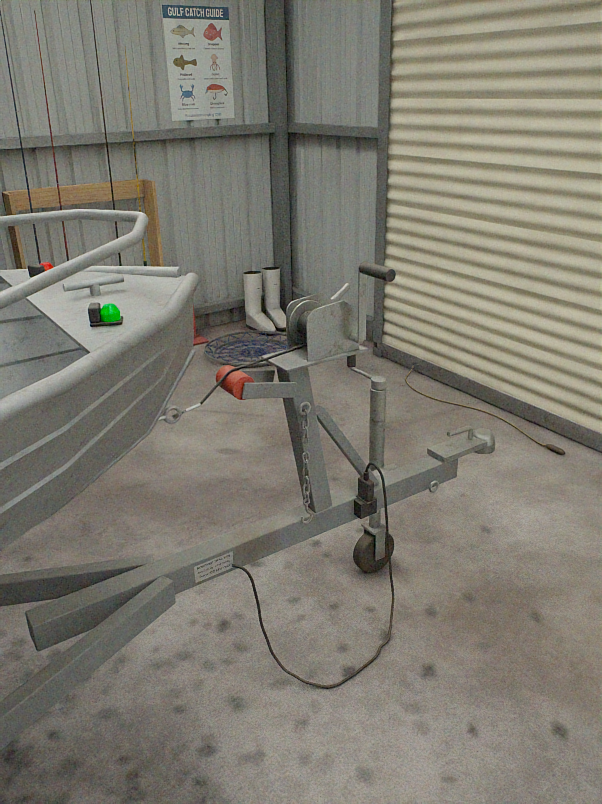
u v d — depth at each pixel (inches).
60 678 56.43
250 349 168.64
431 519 102.19
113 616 61.95
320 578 90.53
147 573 67.18
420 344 151.11
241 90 170.41
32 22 140.19
